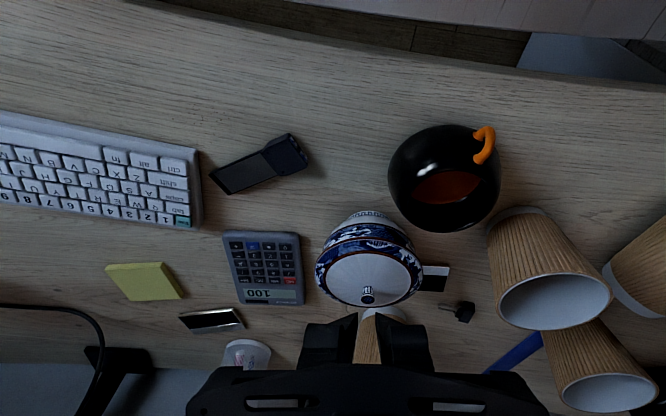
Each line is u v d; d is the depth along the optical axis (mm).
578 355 485
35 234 503
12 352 701
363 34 1010
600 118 364
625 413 770
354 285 403
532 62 939
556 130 373
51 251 524
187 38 331
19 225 493
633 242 444
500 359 671
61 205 434
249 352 652
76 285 573
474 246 488
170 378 760
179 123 385
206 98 366
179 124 386
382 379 157
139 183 417
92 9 322
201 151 407
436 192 416
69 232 499
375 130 380
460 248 492
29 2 323
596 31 280
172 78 355
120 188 420
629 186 415
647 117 363
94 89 367
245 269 511
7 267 548
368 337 544
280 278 523
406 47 1027
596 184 415
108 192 426
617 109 358
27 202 429
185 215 441
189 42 333
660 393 619
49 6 323
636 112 360
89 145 386
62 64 353
